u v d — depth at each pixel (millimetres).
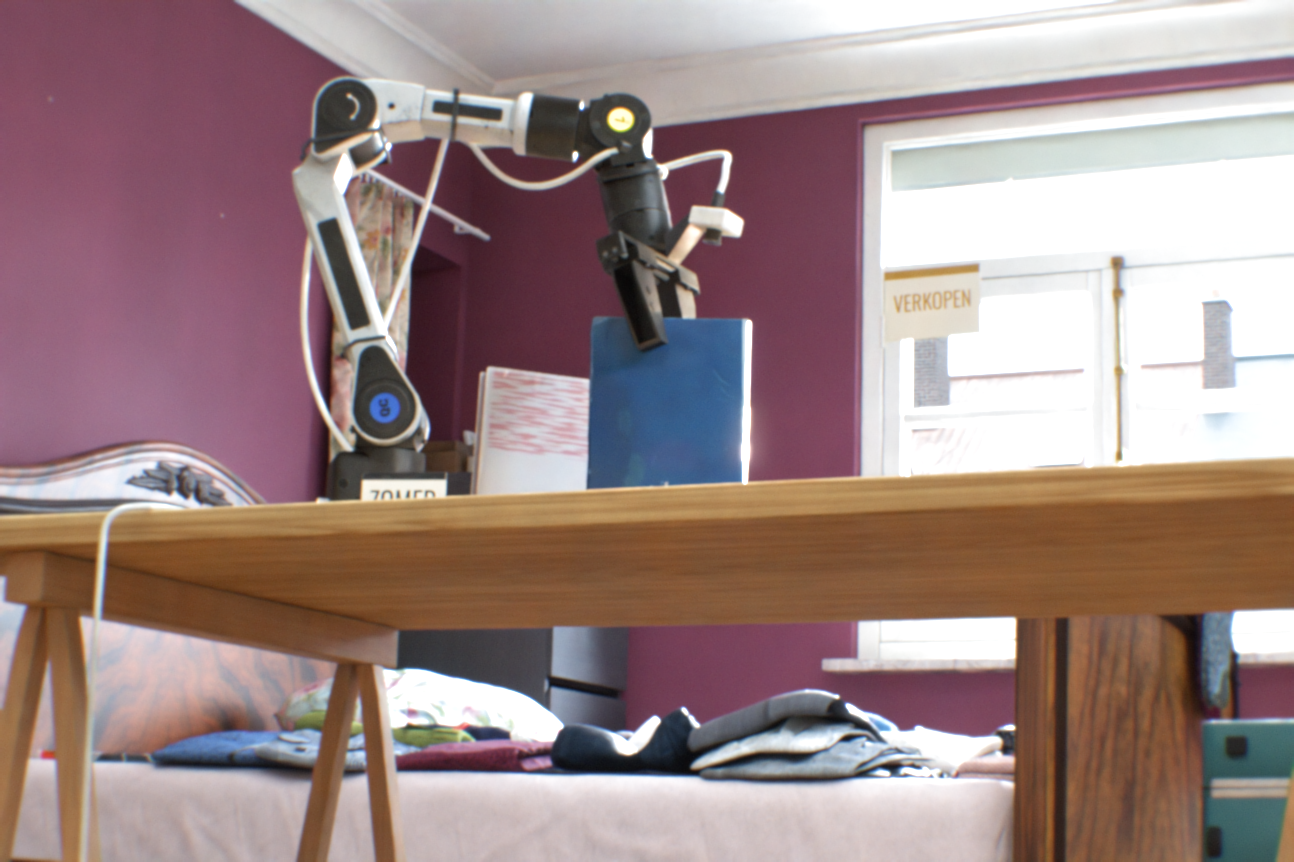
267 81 5445
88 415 4729
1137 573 1676
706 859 3157
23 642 1779
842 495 1439
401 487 1776
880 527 1480
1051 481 1379
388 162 2004
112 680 4422
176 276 5056
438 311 6347
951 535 1507
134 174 4920
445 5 5712
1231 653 4429
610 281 6165
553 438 2035
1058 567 1654
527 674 5505
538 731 4774
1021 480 1388
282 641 2065
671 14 5732
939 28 5720
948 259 5819
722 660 5797
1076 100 5703
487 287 6338
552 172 6318
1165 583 1731
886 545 1564
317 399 2003
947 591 1819
